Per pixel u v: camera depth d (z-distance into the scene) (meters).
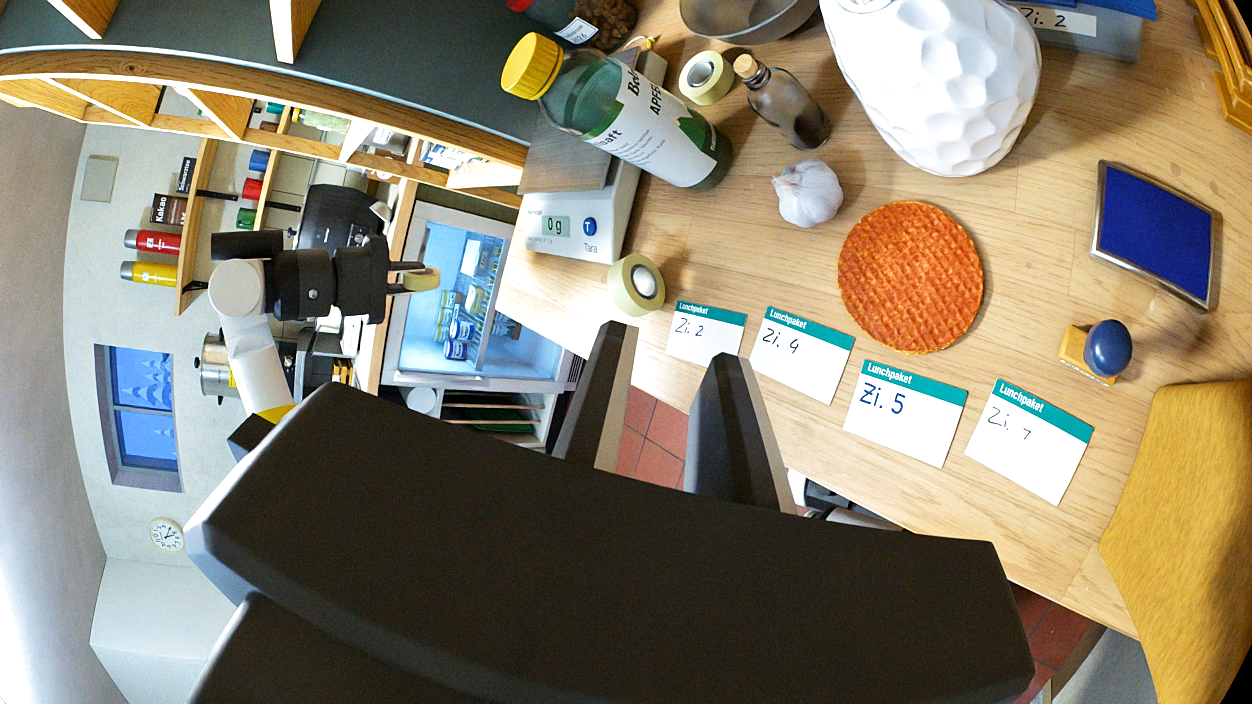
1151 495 0.074
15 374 0.459
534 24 0.526
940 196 0.220
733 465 0.066
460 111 0.513
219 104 0.493
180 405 1.280
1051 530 0.142
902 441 0.230
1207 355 0.064
